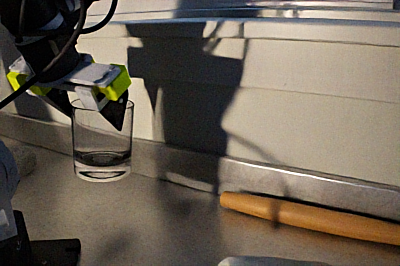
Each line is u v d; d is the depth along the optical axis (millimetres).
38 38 352
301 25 419
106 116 424
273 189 516
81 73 384
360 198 451
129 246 454
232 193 520
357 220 432
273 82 476
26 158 649
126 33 561
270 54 467
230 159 543
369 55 402
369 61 404
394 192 425
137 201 562
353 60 414
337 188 465
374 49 397
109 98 387
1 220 369
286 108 491
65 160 723
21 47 358
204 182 578
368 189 442
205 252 438
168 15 649
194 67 533
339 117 456
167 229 488
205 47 514
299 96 477
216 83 522
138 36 551
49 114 775
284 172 500
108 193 589
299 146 496
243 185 541
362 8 484
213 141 569
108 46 610
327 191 473
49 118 779
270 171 511
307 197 491
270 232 469
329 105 459
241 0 550
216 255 431
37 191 600
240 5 553
